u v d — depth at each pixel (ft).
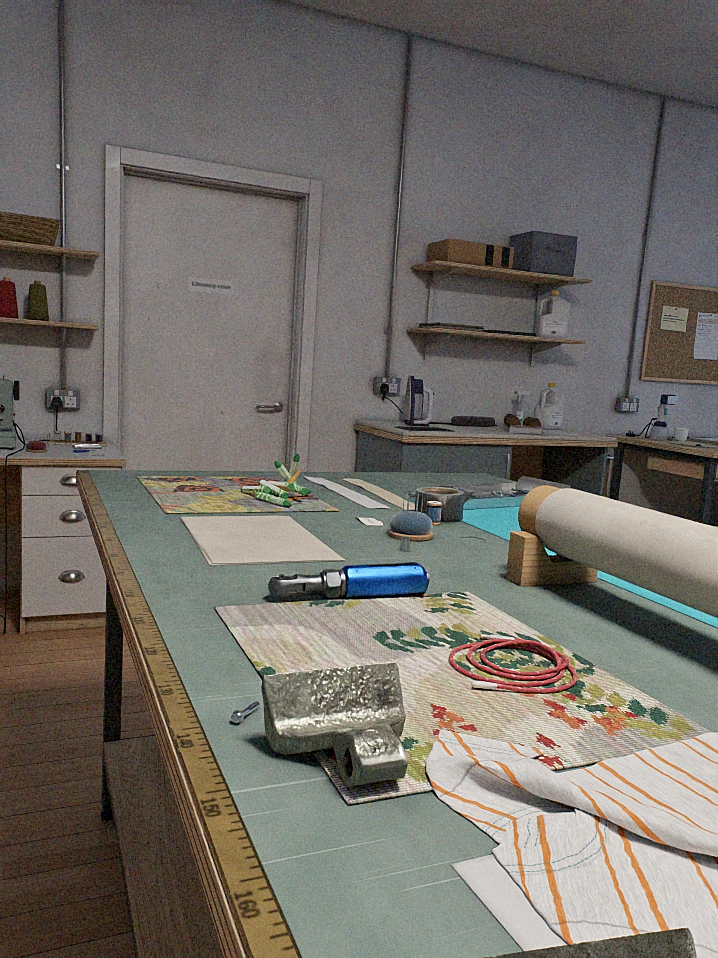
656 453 15.265
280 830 1.717
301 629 2.964
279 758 2.021
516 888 1.578
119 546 4.054
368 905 1.503
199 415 13.451
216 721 2.201
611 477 16.735
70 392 12.151
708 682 2.742
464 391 15.009
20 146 11.500
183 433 13.399
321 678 2.130
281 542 4.341
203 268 13.068
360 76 13.226
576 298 15.627
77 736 8.066
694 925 1.502
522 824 1.753
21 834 6.437
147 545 4.115
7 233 11.094
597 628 3.243
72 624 11.075
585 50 13.649
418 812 1.821
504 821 1.796
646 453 16.990
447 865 1.637
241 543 4.257
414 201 13.967
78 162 11.818
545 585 3.850
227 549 4.096
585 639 3.097
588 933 1.457
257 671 2.565
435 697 2.435
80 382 12.338
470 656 2.759
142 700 8.968
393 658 2.734
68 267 12.001
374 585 3.382
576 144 15.033
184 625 2.951
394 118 13.572
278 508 5.314
